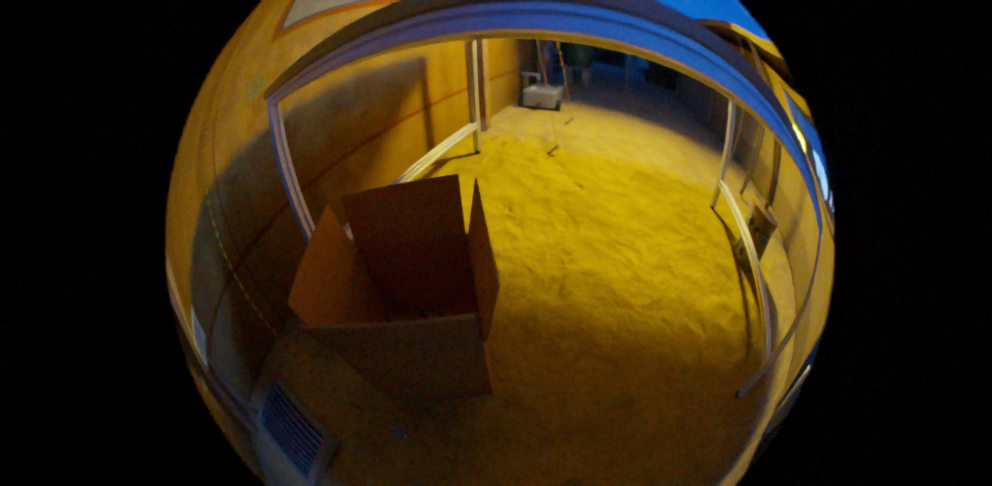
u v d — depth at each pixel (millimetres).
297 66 288
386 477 443
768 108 96
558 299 922
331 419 559
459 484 464
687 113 3501
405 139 1393
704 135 2580
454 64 1571
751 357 559
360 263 686
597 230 1178
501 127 2162
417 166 1193
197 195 194
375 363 484
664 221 1216
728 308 786
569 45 3432
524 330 841
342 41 245
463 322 366
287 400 544
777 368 348
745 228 832
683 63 157
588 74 3637
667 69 5508
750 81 98
